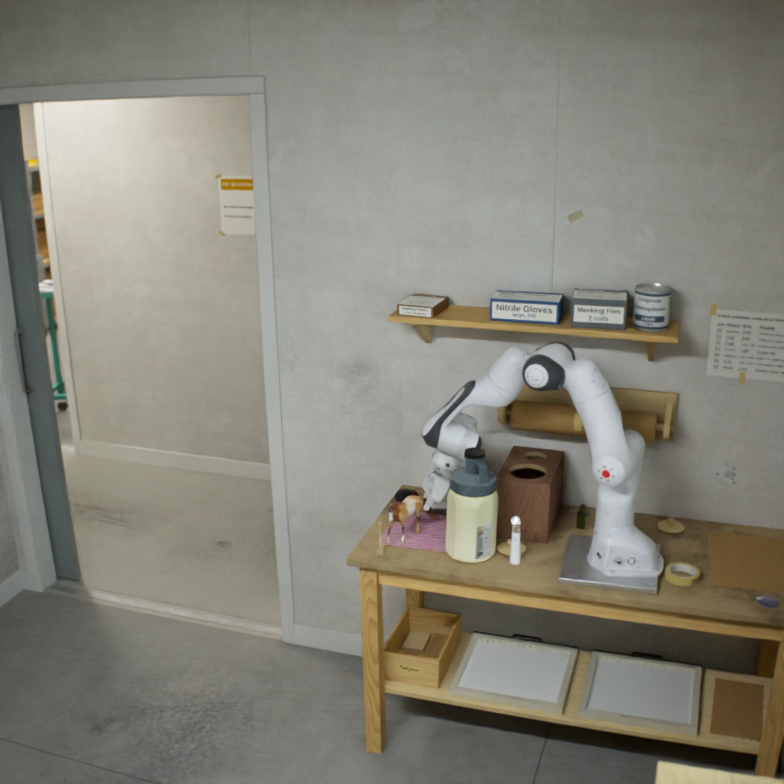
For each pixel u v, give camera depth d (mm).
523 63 2775
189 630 3859
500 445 3213
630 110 2727
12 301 3777
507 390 2750
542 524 2928
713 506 3050
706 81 2633
